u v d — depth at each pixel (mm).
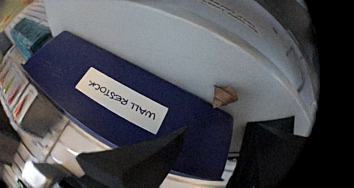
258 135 68
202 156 135
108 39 190
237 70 127
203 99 190
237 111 171
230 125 167
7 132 265
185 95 184
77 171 369
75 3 162
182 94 184
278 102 112
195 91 186
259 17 278
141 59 190
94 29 187
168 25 132
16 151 307
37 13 964
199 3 203
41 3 1108
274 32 252
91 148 439
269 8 505
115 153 56
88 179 51
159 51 164
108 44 198
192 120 164
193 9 183
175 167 124
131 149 62
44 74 159
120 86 170
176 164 127
